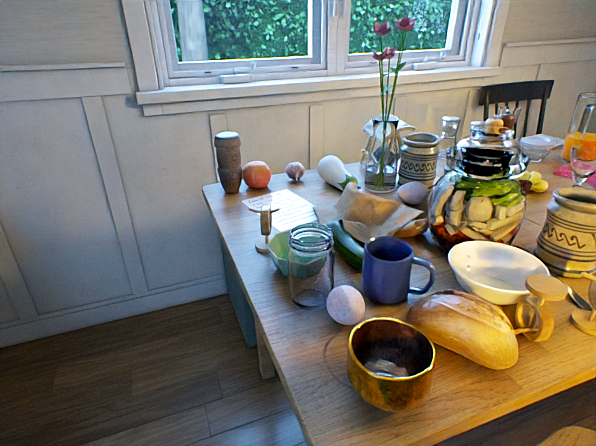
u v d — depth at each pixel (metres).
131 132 1.452
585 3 1.951
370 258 0.635
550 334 0.562
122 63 1.328
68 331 1.690
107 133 1.416
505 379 0.526
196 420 1.303
